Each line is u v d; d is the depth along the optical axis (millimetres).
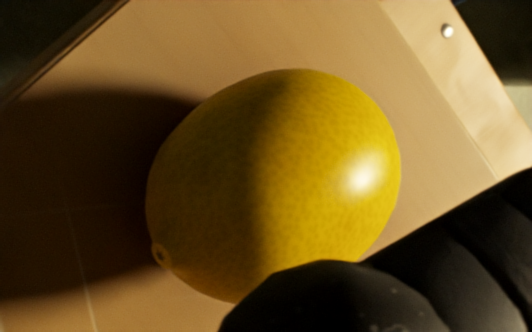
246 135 199
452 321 70
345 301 68
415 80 279
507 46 813
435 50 660
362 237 212
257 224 195
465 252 74
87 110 230
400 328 67
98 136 232
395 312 68
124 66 234
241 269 199
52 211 226
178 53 242
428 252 74
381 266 73
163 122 240
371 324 67
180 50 242
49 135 226
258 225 195
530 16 761
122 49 234
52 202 226
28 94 223
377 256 75
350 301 68
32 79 224
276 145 199
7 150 221
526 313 73
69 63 228
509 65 831
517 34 791
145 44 237
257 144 198
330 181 201
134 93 236
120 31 234
